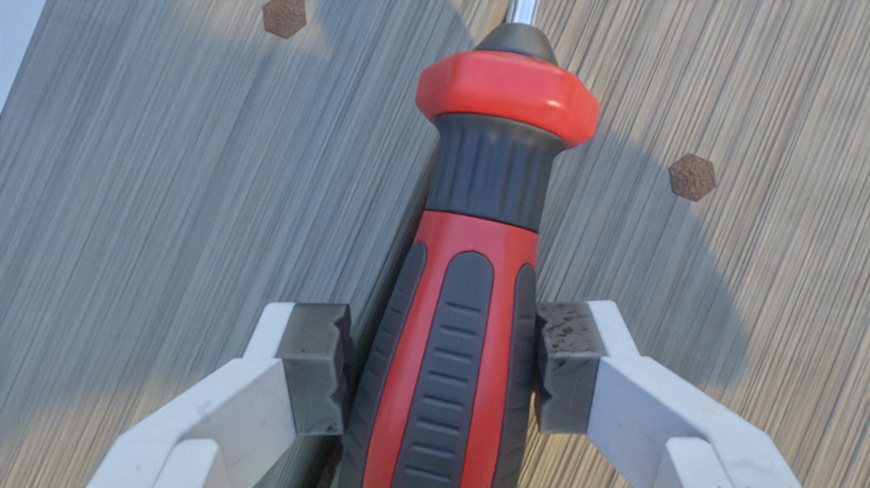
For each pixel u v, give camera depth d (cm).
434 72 9.4
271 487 11.6
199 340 11.9
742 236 11.3
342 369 10.2
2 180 12.4
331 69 12.1
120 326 12.1
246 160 12.1
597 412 9.2
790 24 11.5
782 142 11.4
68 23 12.5
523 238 9.2
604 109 11.6
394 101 12.0
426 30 12.0
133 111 12.3
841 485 10.9
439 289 8.9
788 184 11.3
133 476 6.8
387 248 11.8
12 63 12.5
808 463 11.0
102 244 12.2
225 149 12.1
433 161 11.9
